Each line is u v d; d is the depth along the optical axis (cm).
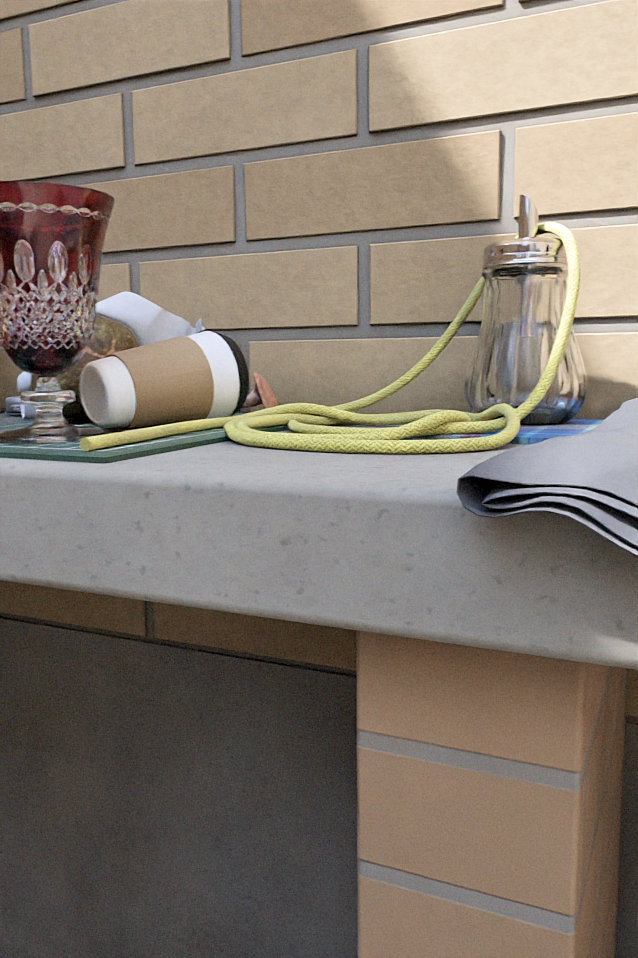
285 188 67.1
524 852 34.3
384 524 30.6
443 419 45.7
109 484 36.0
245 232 69.6
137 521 35.6
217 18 67.5
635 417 41.9
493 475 26.9
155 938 85.2
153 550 35.5
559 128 57.6
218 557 34.1
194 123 69.9
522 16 57.8
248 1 66.3
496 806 34.6
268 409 56.4
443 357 63.4
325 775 73.4
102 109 73.7
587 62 56.1
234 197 69.5
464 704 34.5
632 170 56.0
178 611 78.0
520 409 47.8
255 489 32.9
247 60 67.3
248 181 68.4
